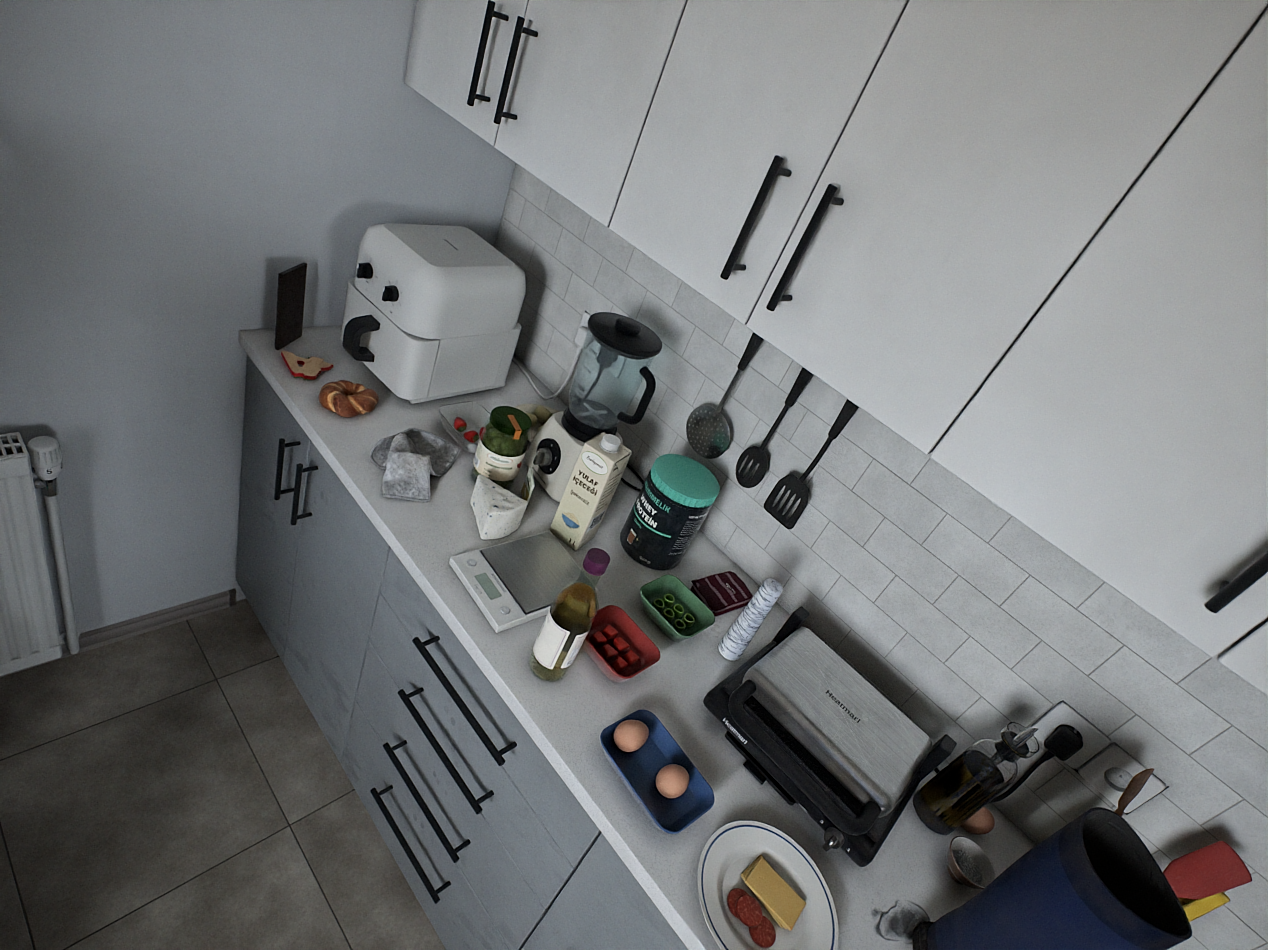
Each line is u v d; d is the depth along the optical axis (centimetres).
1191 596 66.0
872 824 92.3
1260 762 90.6
